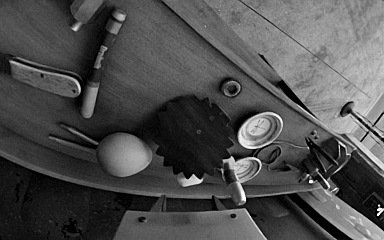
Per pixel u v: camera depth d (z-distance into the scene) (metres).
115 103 0.083
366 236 0.588
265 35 0.961
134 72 0.095
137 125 0.114
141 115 0.116
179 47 0.128
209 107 0.178
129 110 0.101
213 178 0.265
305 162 0.508
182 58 0.137
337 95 2.029
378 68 2.399
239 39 0.553
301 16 1.069
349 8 1.333
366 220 0.783
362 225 0.683
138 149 0.103
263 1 0.814
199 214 0.088
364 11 1.484
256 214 0.358
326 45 1.418
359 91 2.388
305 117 0.394
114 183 0.080
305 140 0.456
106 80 0.068
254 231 0.097
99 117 0.067
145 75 0.107
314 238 0.408
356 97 2.430
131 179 0.110
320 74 1.588
